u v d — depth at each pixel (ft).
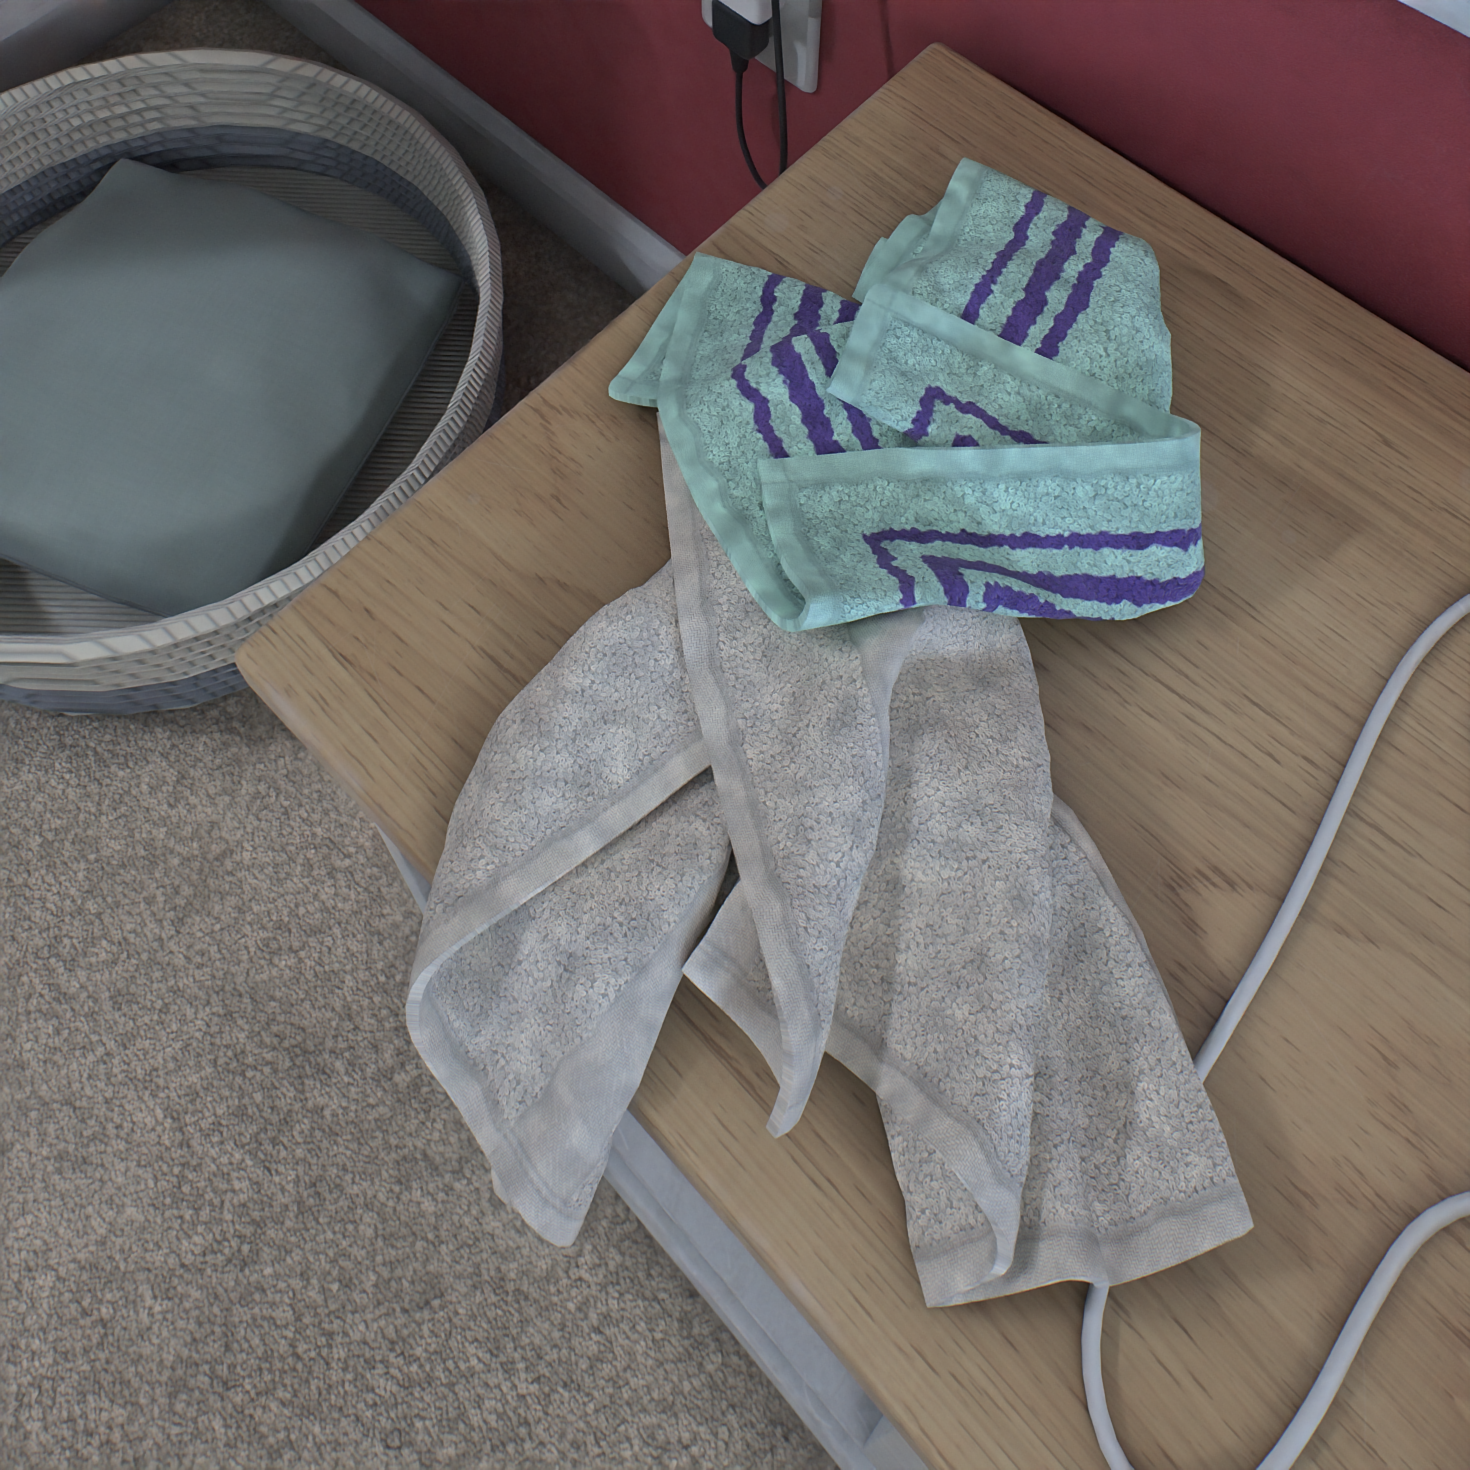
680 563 1.812
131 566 3.358
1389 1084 1.646
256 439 3.478
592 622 1.779
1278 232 2.300
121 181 3.975
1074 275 2.054
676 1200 2.683
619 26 3.300
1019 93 2.402
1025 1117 1.525
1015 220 2.137
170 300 3.659
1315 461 2.039
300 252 3.752
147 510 3.400
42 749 3.373
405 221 4.119
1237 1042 1.664
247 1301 2.839
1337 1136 1.620
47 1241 2.896
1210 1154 1.559
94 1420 2.761
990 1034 1.557
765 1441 2.727
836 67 2.830
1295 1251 1.568
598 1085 1.610
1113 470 1.868
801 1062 1.560
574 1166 1.611
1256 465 2.036
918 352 1.966
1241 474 2.029
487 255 3.576
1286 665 1.886
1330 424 2.070
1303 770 1.818
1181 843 1.772
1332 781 1.811
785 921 1.603
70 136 4.014
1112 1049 1.624
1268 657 1.892
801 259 2.224
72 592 3.541
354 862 3.232
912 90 2.405
